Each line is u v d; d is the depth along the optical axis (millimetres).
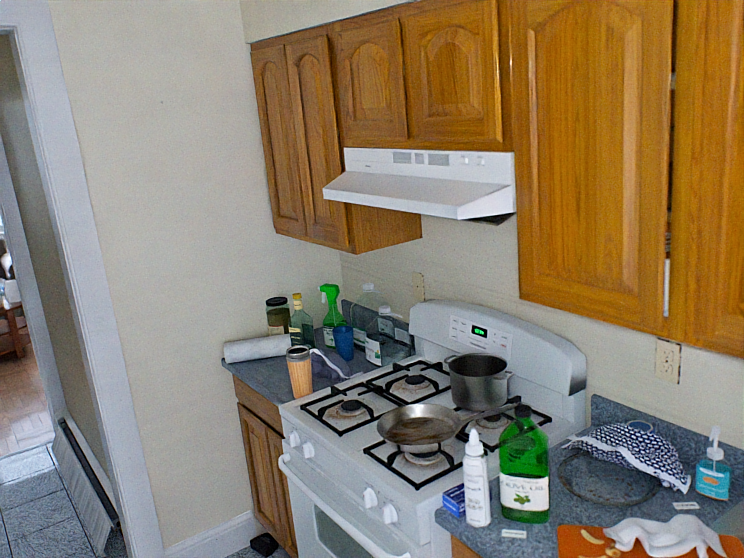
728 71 1140
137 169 2474
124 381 2565
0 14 2128
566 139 1444
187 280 2659
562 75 1414
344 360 2487
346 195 2028
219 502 2920
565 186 1476
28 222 3608
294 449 2210
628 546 1431
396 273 2702
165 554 2800
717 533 1492
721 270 1233
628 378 1866
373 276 2852
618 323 1477
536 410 2077
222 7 2549
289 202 2626
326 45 2153
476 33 1598
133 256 2521
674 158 1279
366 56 1985
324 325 2774
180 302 2658
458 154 1763
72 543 3163
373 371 2450
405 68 1880
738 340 1236
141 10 2385
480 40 1593
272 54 2459
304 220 2559
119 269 2500
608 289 1449
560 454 1863
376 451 1931
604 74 1324
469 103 1674
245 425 2829
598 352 1933
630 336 1828
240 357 2715
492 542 1538
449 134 1761
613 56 1298
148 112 2461
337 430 2040
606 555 1451
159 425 2699
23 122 2926
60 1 2235
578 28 1353
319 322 3054
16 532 3289
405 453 1893
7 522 3379
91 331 2462
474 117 1678
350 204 2291
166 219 2568
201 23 2514
